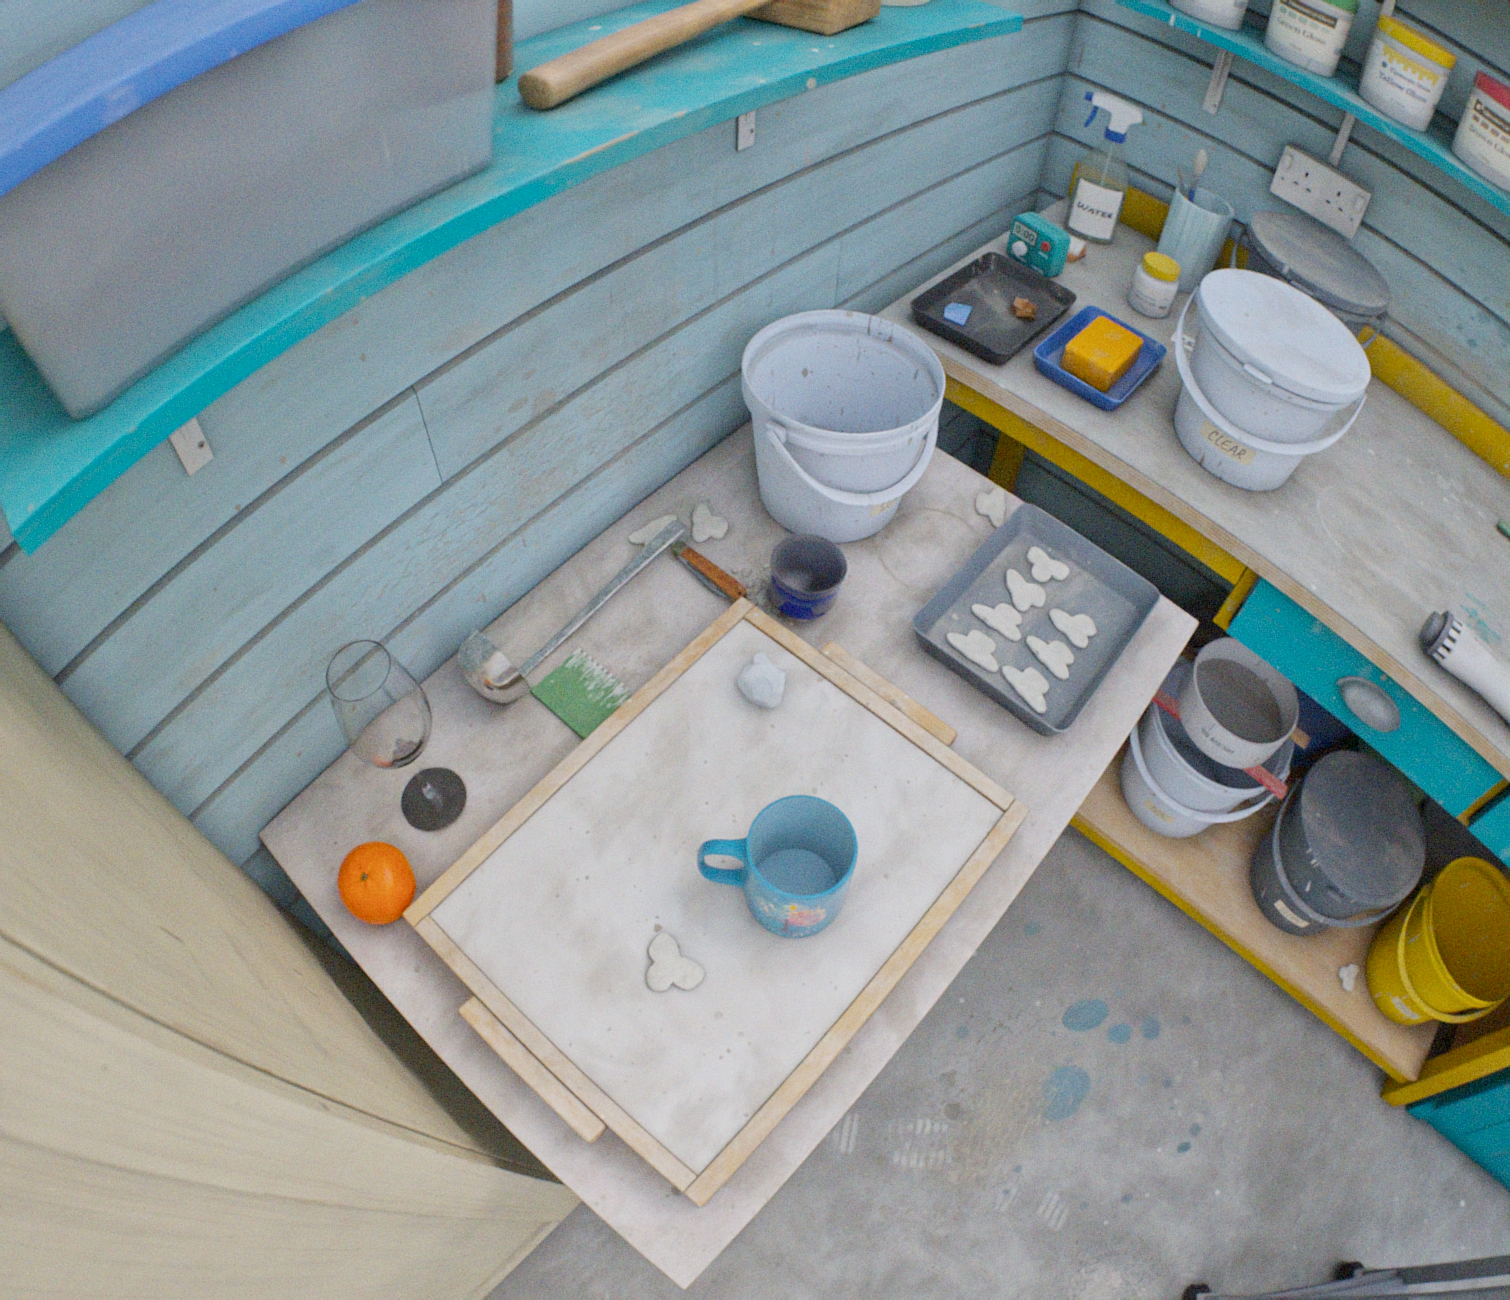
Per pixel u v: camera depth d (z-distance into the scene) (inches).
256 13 9.34
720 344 39.80
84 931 11.06
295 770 33.41
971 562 39.71
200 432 21.47
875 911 31.30
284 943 29.33
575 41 20.99
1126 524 71.07
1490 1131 47.33
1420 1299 26.77
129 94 8.60
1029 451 73.26
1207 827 62.06
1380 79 29.75
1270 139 41.16
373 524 29.79
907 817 33.15
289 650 29.71
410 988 30.57
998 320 44.34
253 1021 17.04
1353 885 49.14
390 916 30.48
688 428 42.07
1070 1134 55.69
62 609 20.44
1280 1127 55.31
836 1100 29.44
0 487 11.64
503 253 26.84
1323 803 52.05
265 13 9.45
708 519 41.77
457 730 36.01
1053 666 38.31
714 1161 26.63
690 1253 26.52
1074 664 38.67
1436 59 26.62
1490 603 37.10
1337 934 57.79
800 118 33.26
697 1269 26.25
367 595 31.59
